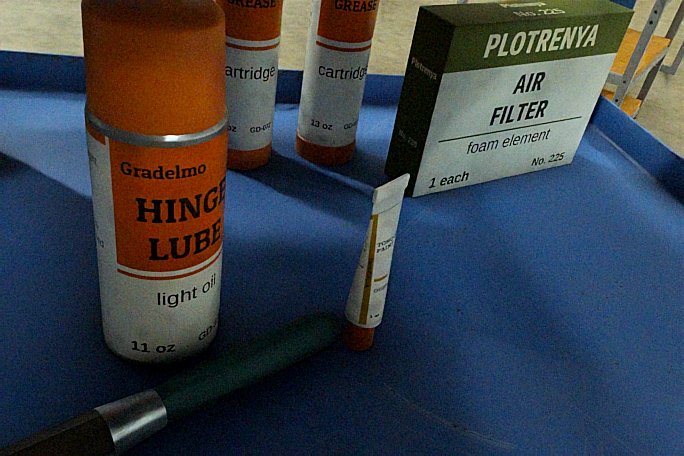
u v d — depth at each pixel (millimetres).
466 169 599
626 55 1859
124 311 364
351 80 565
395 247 519
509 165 628
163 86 290
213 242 357
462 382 413
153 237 332
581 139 730
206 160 321
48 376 374
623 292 513
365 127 683
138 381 379
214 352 404
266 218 526
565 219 589
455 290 486
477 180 616
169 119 299
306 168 598
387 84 721
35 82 642
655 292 519
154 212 324
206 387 354
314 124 588
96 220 344
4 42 1963
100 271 364
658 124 2169
